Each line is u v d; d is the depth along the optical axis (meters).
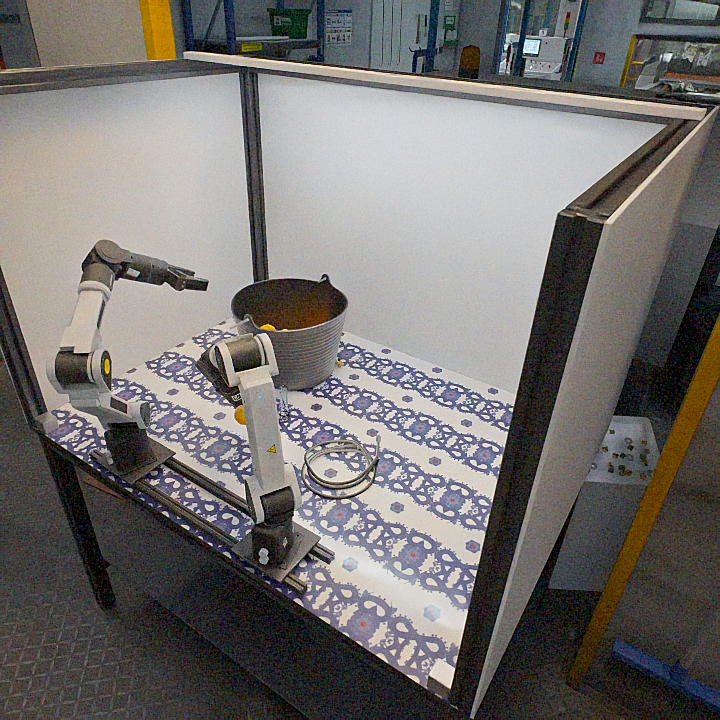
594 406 0.914
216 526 1.179
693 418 1.154
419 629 1.024
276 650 1.534
